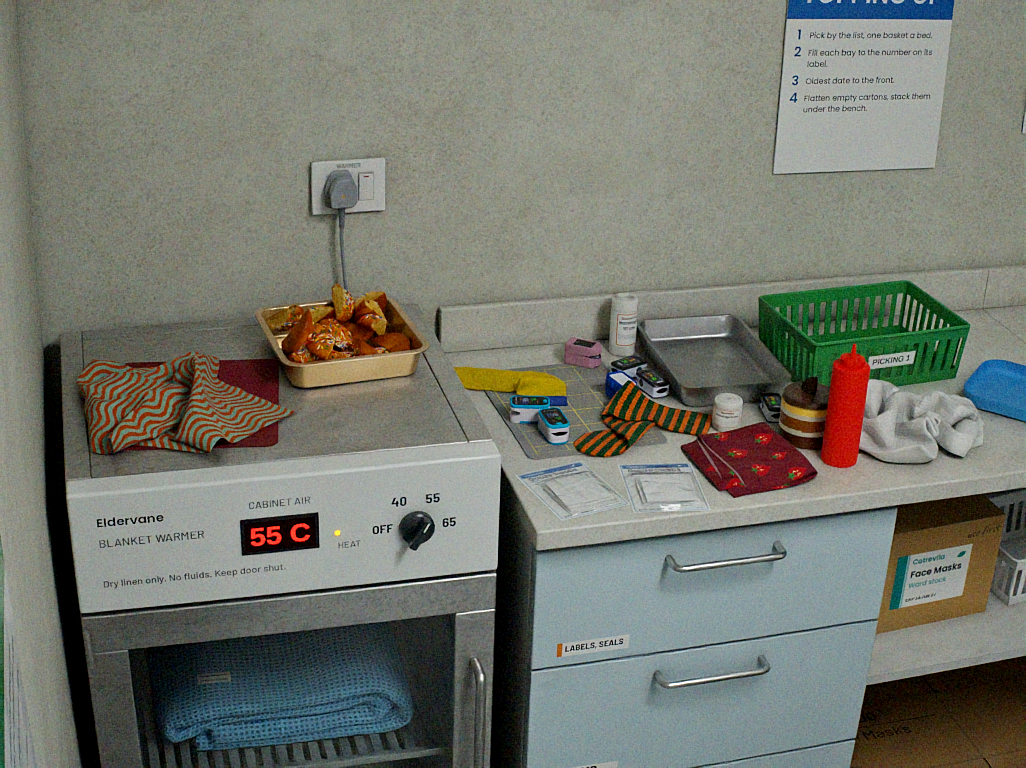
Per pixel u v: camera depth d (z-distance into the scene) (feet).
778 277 9.196
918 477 7.647
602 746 7.908
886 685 10.256
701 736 8.054
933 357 8.852
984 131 9.129
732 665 7.894
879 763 9.521
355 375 7.636
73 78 7.665
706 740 8.075
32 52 7.552
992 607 8.977
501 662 8.121
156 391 7.227
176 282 8.273
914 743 9.695
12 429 4.898
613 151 8.588
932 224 9.313
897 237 9.288
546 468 7.641
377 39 7.986
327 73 7.997
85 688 9.205
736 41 8.487
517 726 7.908
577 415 8.137
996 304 9.605
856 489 7.529
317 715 7.977
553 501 7.361
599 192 8.673
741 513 7.367
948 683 10.276
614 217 8.761
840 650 8.047
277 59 7.898
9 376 4.985
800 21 8.503
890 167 9.042
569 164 8.556
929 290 9.428
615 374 8.333
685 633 7.722
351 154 8.219
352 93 8.077
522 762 7.906
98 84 7.712
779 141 8.788
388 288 8.601
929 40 8.750
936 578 8.681
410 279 8.611
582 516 7.248
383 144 8.240
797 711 8.156
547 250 8.745
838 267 9.272
